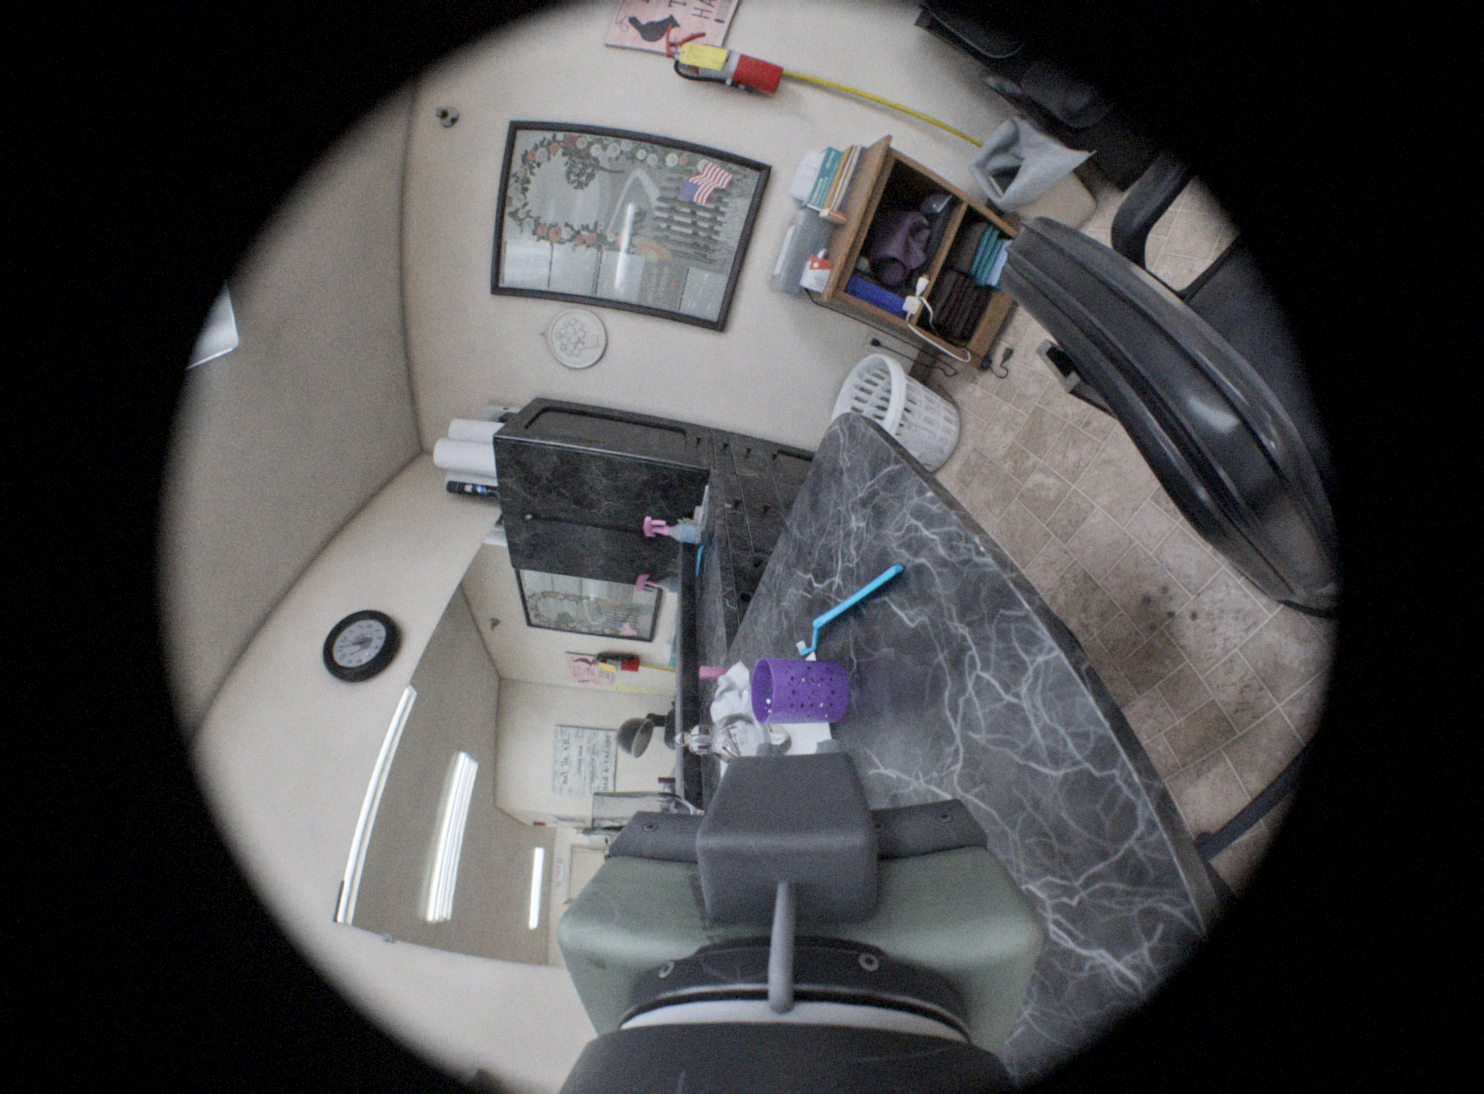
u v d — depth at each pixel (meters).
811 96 0.699
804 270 0.940
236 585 0.485
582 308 1.158
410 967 0.303
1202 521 0.132
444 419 1.327
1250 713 0.330
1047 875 0.103
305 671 0.586
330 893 0.315
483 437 1.174
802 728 0.357
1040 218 0.198
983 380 1.176
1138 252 0.237
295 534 0.707
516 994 0.353
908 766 0.208
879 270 0.993
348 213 0.499
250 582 0.536
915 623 0.229
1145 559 0.620
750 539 1.015
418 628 0.830
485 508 1.270
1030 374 0.969
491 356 1.201
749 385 1.477
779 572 0.487
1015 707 0.147
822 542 0.377
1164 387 0.132
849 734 0.278
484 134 0.619
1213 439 0.109
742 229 1.026
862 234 0.818
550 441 1.110
